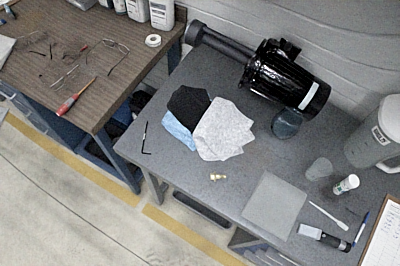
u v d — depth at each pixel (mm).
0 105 1831
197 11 817
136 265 1449
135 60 818
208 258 1465
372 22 586
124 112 1551
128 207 1563
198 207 1562
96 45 845
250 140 754
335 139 771
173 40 877
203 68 857
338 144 765
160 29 867
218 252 1476
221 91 825
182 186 714
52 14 912
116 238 1500
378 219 680
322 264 642
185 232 1514
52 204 1566
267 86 724
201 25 728
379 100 710
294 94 705
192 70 854
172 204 1572
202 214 1431
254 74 712
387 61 629
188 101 719
